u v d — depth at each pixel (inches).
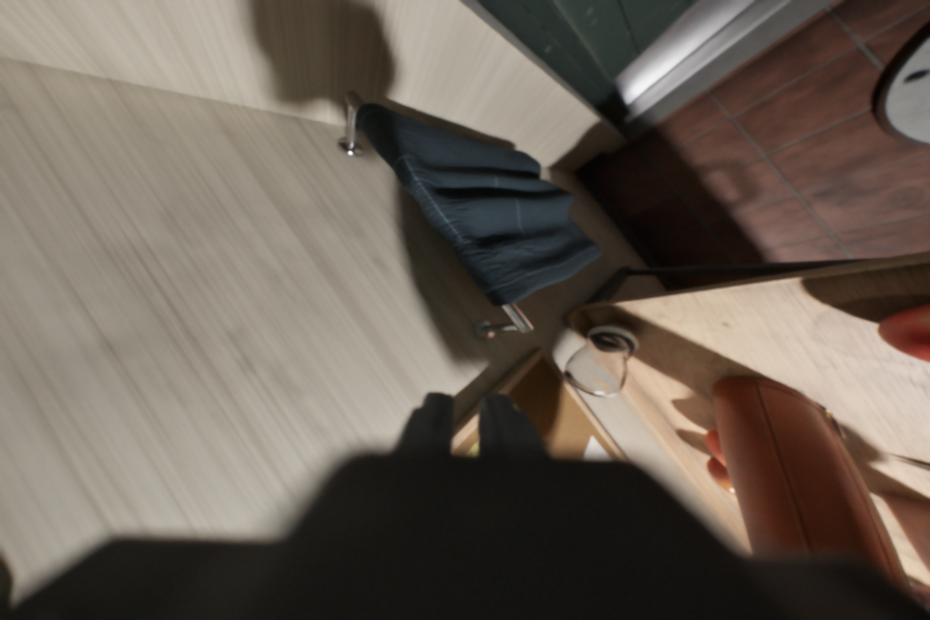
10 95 6.14
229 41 7.84
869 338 8.10
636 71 25.05
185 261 6.55
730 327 10.70
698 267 16.30
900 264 7.03
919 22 17.99
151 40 7.16
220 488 5.15
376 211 11.19
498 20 13.78
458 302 11.42
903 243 22.81
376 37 9.37
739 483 8.21
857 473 7.71
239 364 6.20
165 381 5.40
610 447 11.96
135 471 4.68
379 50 9.85
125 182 6.61
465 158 11.70
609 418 13.78
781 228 27.62
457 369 9.72
